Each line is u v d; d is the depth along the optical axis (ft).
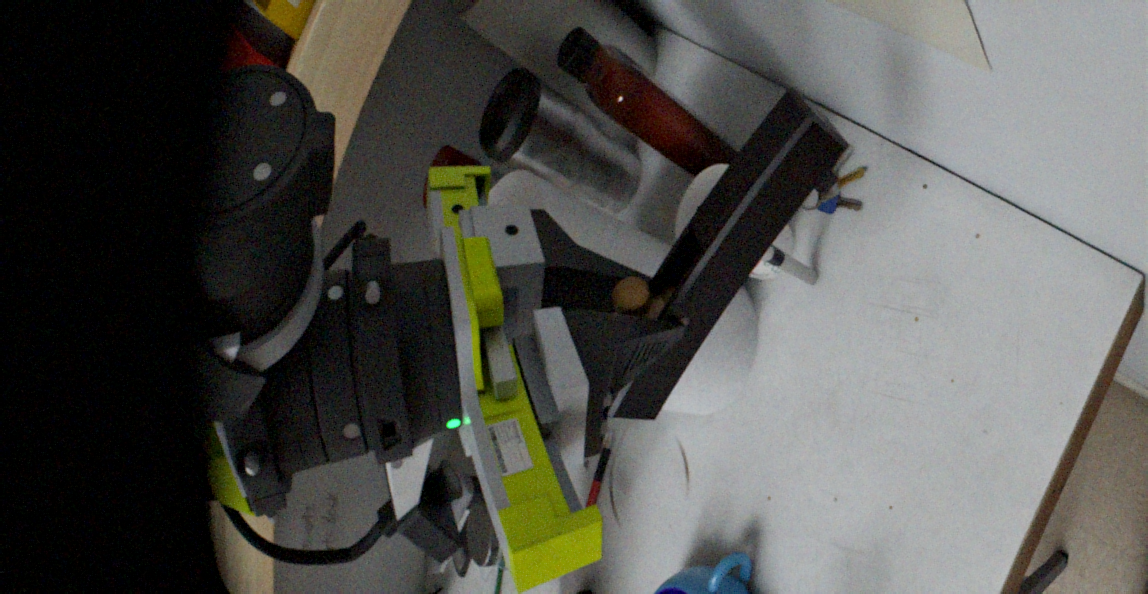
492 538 1.104
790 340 1.508
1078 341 1.501
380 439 0.280
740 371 1.446
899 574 1.392
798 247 1.559
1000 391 1.479
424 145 1.067
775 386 1.484
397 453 0.309
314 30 0.304
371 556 1.019
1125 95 0.782
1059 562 4.030
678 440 1.454
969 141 1.288
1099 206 1.249
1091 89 0.812
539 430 0.442
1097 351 1.496
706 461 1.443
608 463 1.438
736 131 1.638
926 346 1.502
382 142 0.887
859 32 1.011
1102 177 1.093
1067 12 0.668
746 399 1.477
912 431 1.461
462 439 0.415
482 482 0.370
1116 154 0.970
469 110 1.214
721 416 1.468
